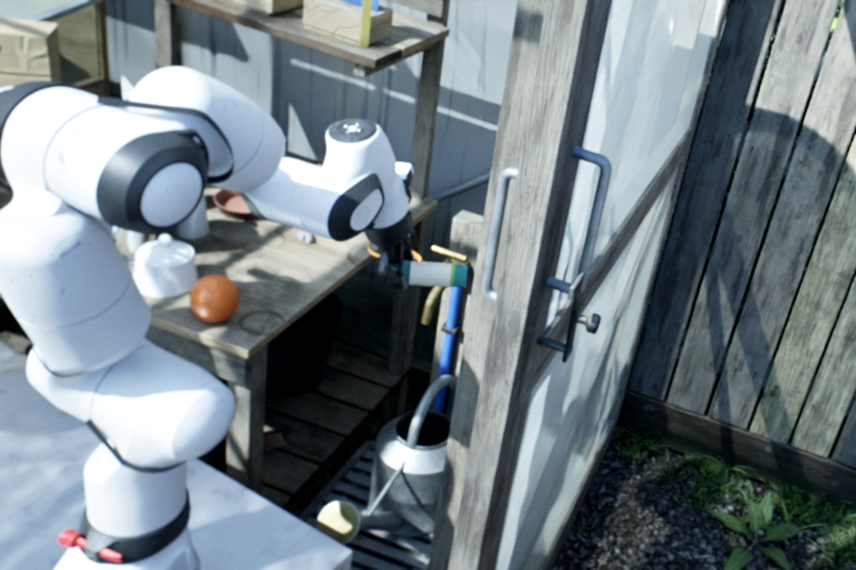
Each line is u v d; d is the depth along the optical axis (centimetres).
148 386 101.1
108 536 109.9
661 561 222.4
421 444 193.0
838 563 237.1
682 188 226.3
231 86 227.7
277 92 225.1
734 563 224.4
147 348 106.0
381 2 205.5
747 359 242.6
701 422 254.3
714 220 227.9
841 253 223.8
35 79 157.4
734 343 241.5
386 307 244.9
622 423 260.8
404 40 170.0
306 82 221.9
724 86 213.0
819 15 201.5
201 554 126.4
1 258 83.4
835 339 234.1
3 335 200.9
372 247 180.6
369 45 162.8
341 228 124.3
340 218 123.4
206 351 147.7
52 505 127.4
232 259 165.4
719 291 236.0
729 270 232.8
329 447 195.0
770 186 220.8
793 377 241.7
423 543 180.6
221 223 174.9
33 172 85.4
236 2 163.1
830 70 205.9
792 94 210.2
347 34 160.7
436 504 179.7
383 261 143.0
